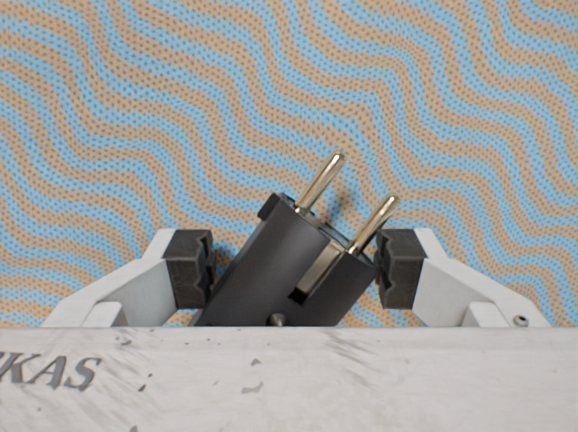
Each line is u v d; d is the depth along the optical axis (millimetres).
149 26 106
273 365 54
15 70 107
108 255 119
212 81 110
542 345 58
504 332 61
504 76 115
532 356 56
